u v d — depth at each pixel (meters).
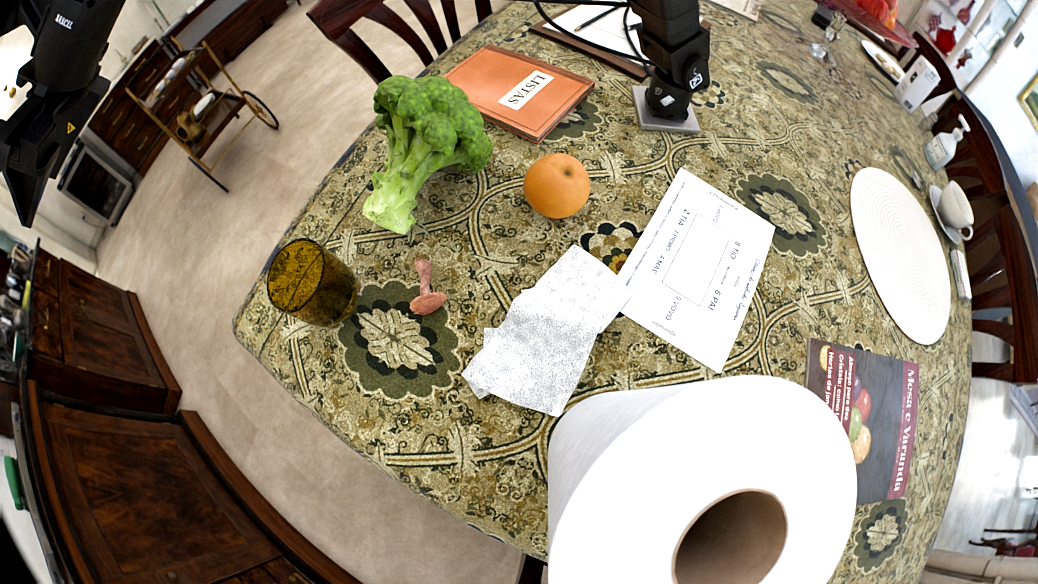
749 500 0.101
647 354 0.325
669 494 0.085
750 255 0.359
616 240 0.370
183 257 1.253
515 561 0.826
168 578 0.224
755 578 0.071
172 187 1.475
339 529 0.843
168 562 0.270
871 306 0.330
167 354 1.051
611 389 0.314
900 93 0.504
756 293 0.344
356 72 1.662
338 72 1.685
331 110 1.543
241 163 1.462
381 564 0.803
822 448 0.085
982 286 0.570
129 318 0.958
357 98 1.561
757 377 0.097
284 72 1.782
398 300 0.351
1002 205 0.438
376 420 0.302
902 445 0.248
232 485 0.771
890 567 0.175
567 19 0.516
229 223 1.310
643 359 0.324
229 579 0.403
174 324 1.111
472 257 0.367
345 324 0.342
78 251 1.065
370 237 0.379
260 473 0.894
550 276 0.345
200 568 0.350
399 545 0.837
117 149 1.202
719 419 0.093
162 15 1.099
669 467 0.088
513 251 0.368
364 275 0.362
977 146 0.393
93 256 1.287
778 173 0.405
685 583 0.083
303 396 0.307
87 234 1.228
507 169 0.408
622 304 0.337
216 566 0.406
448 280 0.358
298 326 0.340
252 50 2.067
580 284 0.338
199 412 0.961
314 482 0.903
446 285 0.356
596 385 0.316
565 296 0.337
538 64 0.465
